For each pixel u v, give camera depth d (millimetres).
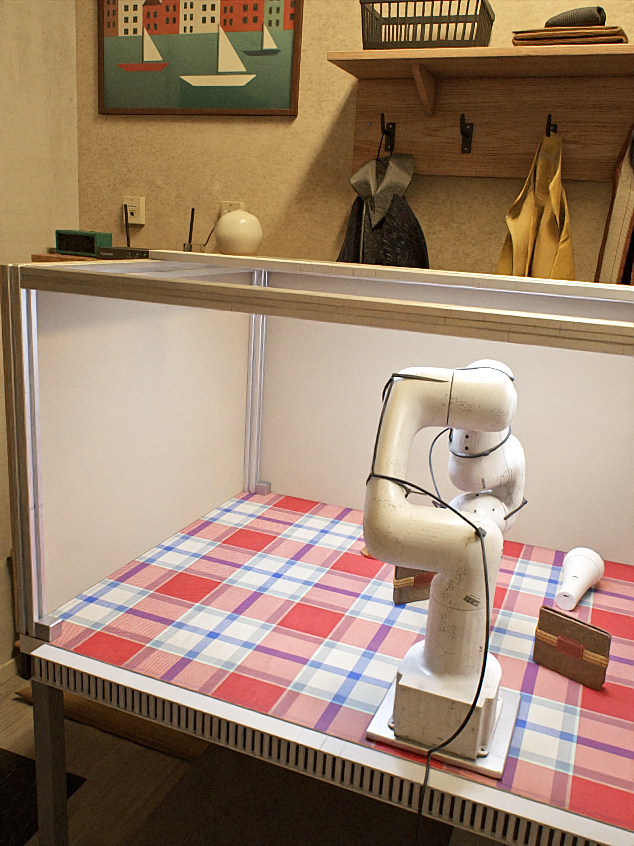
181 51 2121
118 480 1324
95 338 1206
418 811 898
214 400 1603
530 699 1057
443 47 1668
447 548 904
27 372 1036
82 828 1831
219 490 1687
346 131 1999
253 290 868
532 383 1515
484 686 934
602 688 1093
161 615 1220
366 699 1035
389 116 1922
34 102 2140
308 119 2031
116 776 2008
